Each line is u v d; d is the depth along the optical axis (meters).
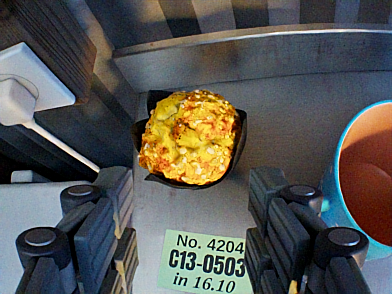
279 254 0.094
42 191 0.414
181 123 0.237
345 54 0.298
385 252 0.158
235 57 0.310
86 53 0.288
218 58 0.312
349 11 0.326
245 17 0.352
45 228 0.079
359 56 0.298
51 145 0.663
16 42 0.201
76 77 0.269
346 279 0.059
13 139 0.631
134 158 0.342
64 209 0.102
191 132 0.234
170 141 0.242
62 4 0.243
